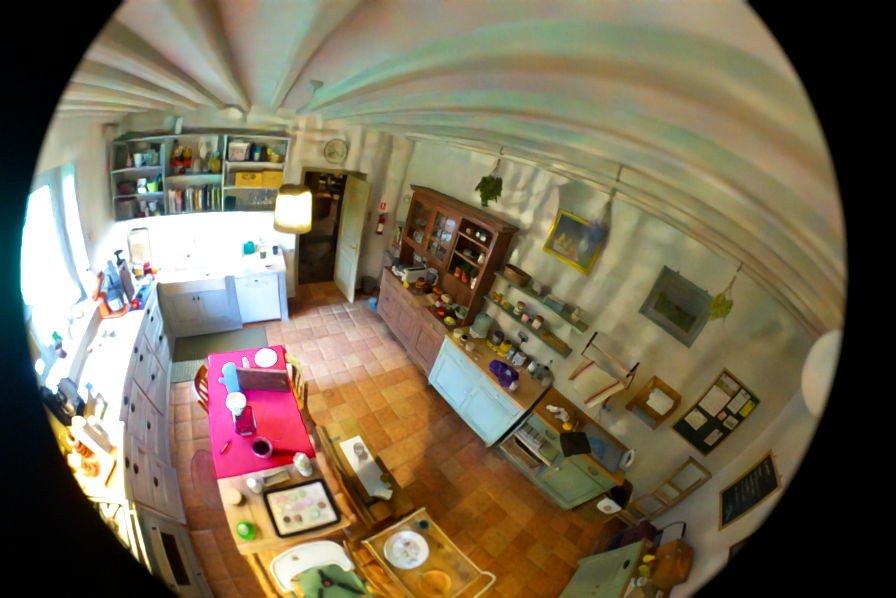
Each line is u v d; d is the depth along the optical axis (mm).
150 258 1670
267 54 562
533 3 219
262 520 635
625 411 1581
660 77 180
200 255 2229
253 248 2710
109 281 948
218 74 545
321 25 316
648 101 330
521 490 1766
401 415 2392
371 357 3049
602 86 391
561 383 2125
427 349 2947
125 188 1045
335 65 740
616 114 454
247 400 1281
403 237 3444
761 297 667
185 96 994
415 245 3244
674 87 176
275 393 1444
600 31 197
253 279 2469
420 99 1057
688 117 271
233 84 761
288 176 2682
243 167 2220
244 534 483
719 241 741
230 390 1249
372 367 2901
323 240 5831
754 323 710
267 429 1172
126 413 540
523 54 327
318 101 1373
